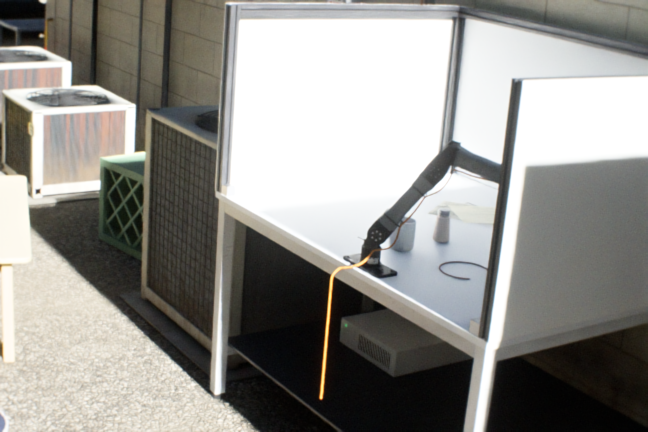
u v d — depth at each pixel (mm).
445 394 3759
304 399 3649
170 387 4174
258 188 3967
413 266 3258
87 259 5491
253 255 4246
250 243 4222
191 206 4477
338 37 3991
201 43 6356
